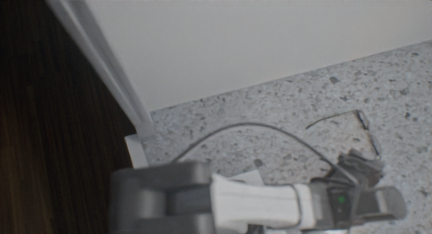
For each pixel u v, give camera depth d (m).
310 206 0.522
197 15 0.598
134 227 0.409
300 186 0.527
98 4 0.514
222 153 0.851
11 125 1.699
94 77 1.792
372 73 0.927
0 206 1.548
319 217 0.532
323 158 0.568
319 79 0.924
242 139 0.863
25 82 1.790
